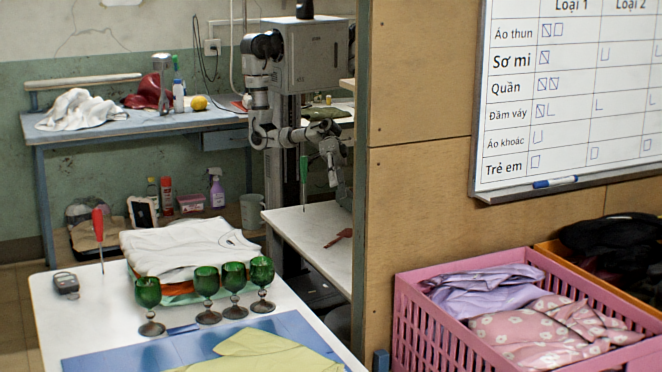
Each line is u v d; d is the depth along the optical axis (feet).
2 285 12.054
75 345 5.703
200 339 5.778
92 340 5.782
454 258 6.045
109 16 12.431
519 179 6.056
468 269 6.020
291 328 5.951
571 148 6.217
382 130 5.391
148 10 12.689
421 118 5.509
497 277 5.672
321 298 9.932
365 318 5.831
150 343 5.711
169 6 12.827
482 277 5.688
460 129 5.696
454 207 5.891
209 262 6.392
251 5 13.468
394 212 5.648
